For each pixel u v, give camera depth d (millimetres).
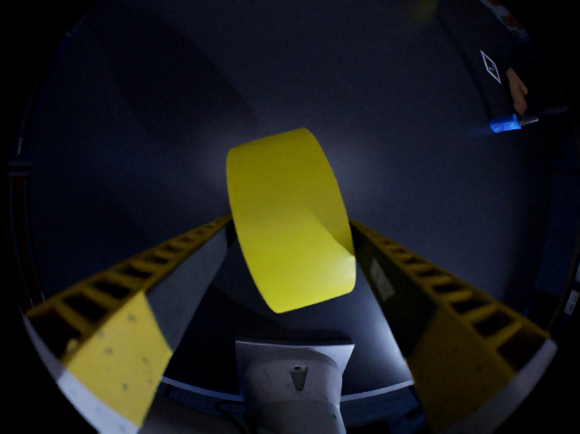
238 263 208
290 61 182
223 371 229
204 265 61
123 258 194
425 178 214
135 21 137
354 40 183
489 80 204
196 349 220
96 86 151
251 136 192
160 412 71
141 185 186
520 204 248
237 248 205
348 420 1311
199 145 188
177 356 220
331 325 229
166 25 152
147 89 169
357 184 207
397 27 181
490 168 225
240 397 225
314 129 196
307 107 192
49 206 162
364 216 213
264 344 211
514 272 275
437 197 219
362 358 245
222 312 214
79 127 157
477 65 198
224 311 214
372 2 171
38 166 143
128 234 191
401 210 216
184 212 195
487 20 175
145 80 166
